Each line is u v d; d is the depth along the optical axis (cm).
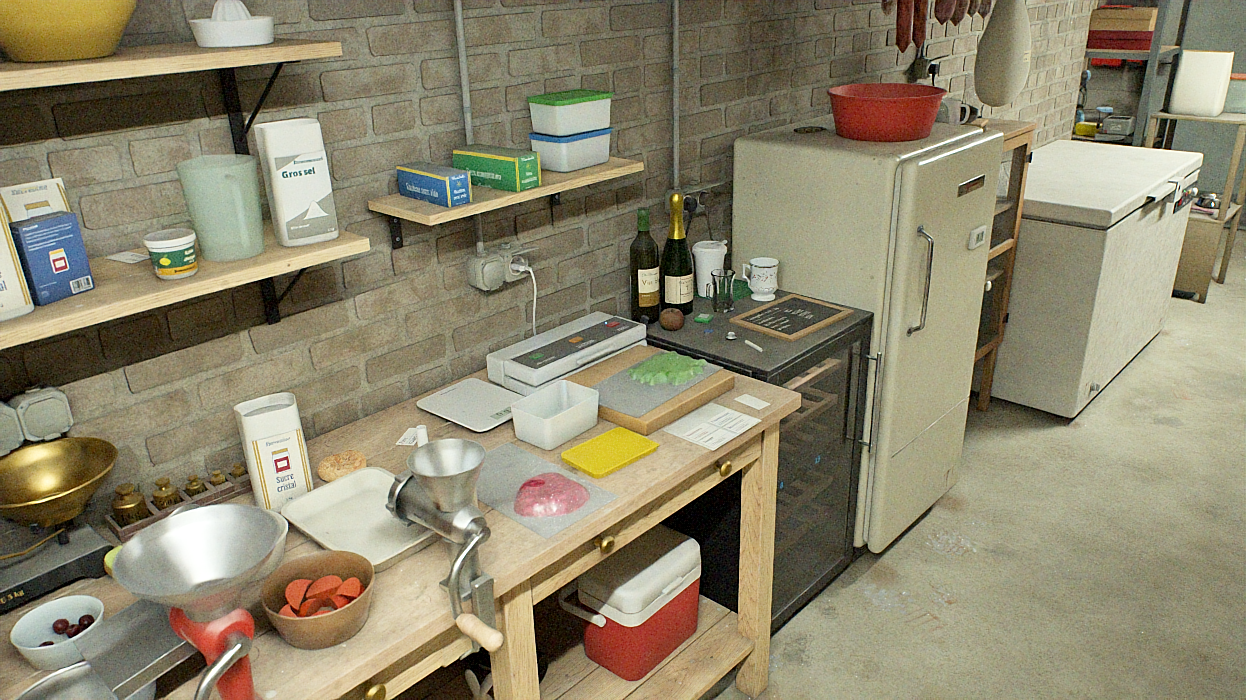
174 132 156.3
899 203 234.8
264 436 157.5
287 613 132.3
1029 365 363.2
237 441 179.2
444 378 213.4
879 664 242.5
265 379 180.0
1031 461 336.0
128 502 156.8
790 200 256.0
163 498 160.9
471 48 196.4
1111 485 319.5
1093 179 369.7
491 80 202.3
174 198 158.7
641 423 185.1
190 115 157.3
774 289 252.3
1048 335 354.3
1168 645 246.0
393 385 203.2
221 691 114.0
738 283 267.0
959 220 255.2
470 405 197.1
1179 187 374.1
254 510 115.6
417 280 200.8
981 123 307.8
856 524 275.6
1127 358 400.9
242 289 172.2
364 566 137.9
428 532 150.2
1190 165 395.5
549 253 228.2
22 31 119.4
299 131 148.3
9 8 116.7
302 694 122.4
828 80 302.8
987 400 371.4
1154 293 407.9
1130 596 264.9
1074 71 470.6
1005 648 246.7
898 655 245.4
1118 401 378.0
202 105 158.5
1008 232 339.2
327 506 164.0
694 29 247.6
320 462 174.7
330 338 188.5
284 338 180.7
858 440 256.8
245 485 169.5
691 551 218.2
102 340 155.8
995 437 353.2
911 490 279.7
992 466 333.5
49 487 148.2
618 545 173.1
